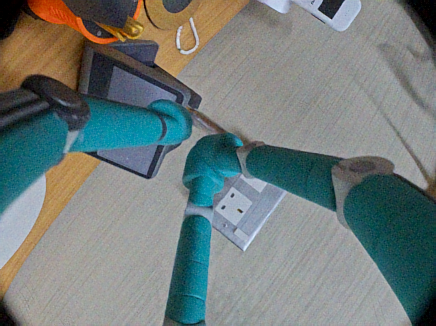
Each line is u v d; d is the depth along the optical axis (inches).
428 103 15.75
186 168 4.61
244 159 3.64
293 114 15.39
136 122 2.66
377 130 15.25
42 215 11.77
